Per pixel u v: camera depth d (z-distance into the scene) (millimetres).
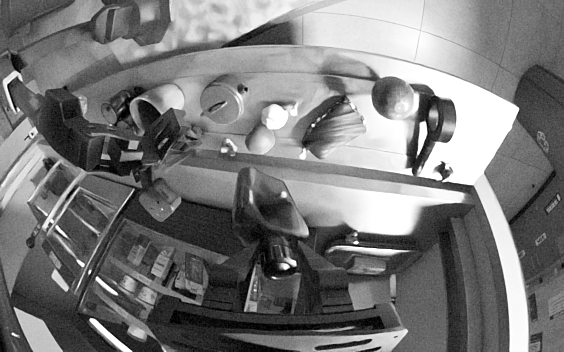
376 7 702
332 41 910
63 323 1044
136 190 718
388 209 451
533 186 964
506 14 338
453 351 226
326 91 338
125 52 449
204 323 90
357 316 90
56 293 1249
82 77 1308
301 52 295
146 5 295
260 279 560
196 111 430
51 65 1155
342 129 362
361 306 714
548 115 353
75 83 1376
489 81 702
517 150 883
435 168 390
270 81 347
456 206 386
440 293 416
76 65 1186
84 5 692
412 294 577
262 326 91
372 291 765
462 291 319
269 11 345
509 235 260
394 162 413
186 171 519
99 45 1035
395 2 646
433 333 361
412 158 388
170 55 455
